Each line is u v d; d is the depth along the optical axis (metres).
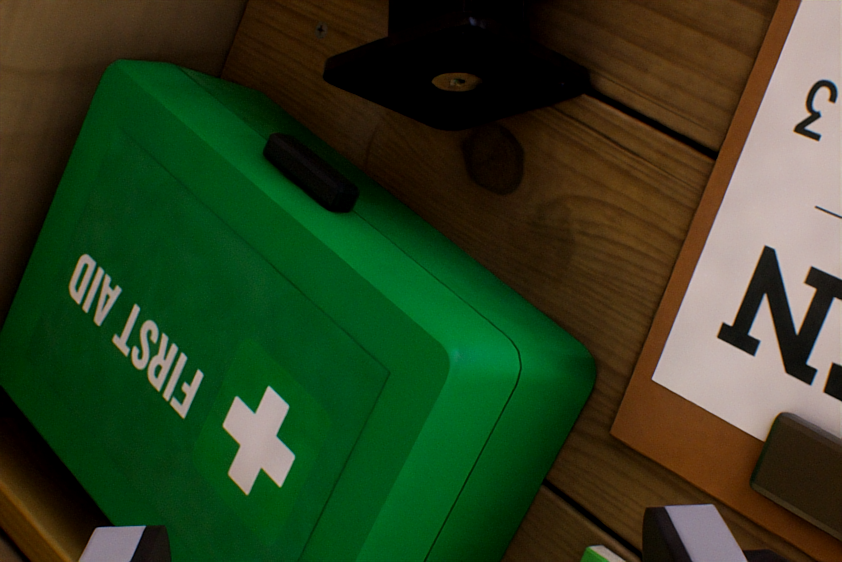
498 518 0.584
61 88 0.698
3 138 0.690
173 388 0.621
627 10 0.586
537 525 0.596
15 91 0.683
